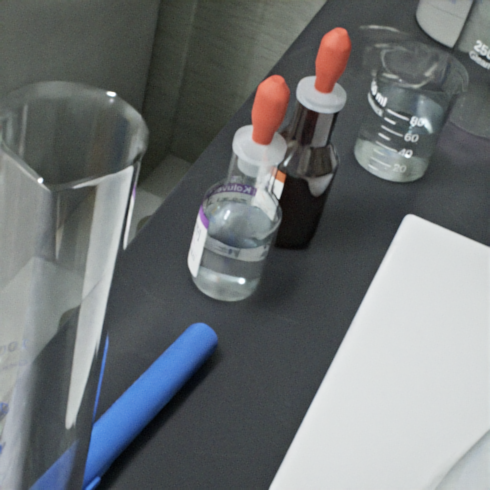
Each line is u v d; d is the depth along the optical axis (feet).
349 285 1.910
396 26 2.628
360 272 1.941
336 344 1.797
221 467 1.567
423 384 1.703
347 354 1.716
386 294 1.839
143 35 5.070
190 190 2.011
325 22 2.571
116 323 1.730
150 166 5.801
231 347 1.743
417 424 1.639
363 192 2.116
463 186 2.200
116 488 1.504
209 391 1.667
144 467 1.539
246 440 1.612
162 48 5.332
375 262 1.970
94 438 1.489
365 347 1.736
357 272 1.940
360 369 1.698
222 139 2.147
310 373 1.737
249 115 2.227
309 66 2.413
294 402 1.686
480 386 1.725
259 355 1.743
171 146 5.668
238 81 5.271
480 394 1.712
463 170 2.241
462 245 1.979
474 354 1.776
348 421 1.615
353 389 1.664
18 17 3.772
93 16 4.405
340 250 1.974
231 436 1.612
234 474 1.563
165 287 1.812
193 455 1.572
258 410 1.659
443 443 1.622
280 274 1.894
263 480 1.566
